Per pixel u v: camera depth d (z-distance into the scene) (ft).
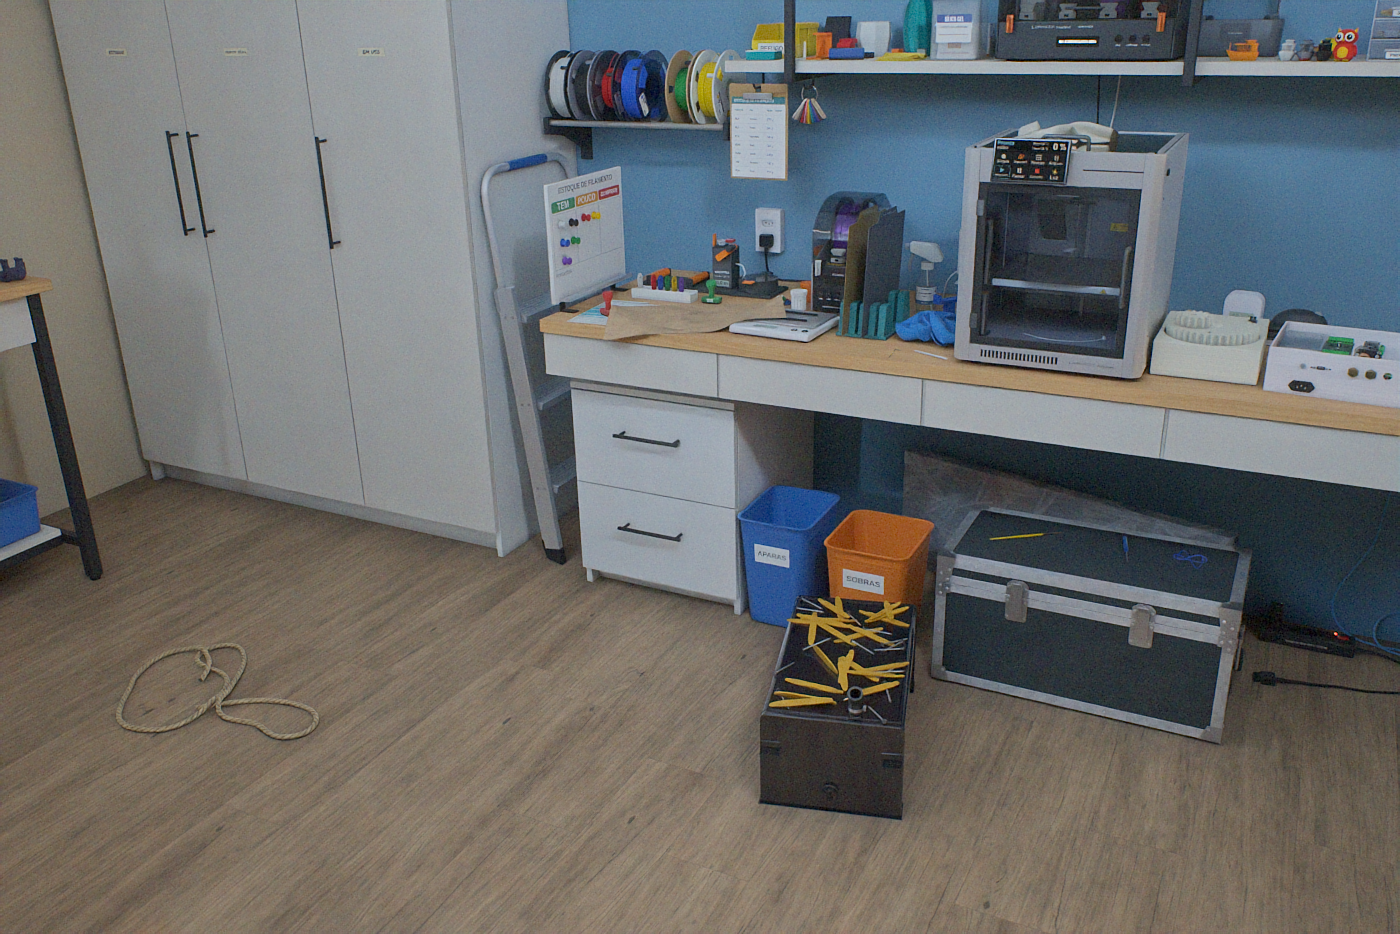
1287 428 7.564
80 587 11.204
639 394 10.031
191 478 13.599
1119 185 7.590
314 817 7.961
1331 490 9.563
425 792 8.184
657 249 11.657
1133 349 7.889
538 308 10.926
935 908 7.039
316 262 11.324
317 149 10.684
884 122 10.217
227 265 11.889
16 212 12.024
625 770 8.362
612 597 10.767
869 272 8.958
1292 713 8.818
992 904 7.059
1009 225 9.214
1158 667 8.478
